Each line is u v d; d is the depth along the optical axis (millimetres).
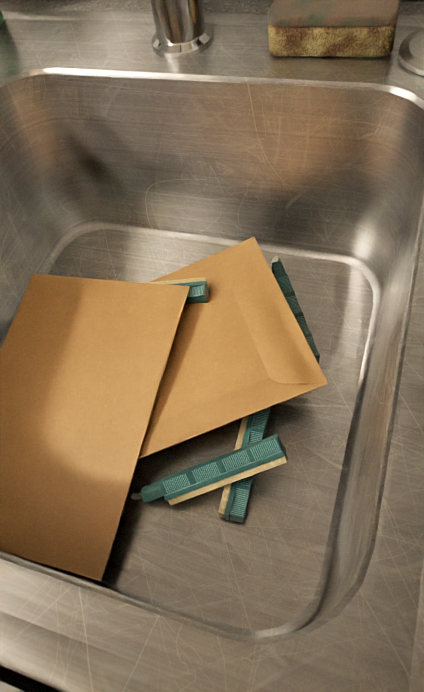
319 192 496
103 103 497
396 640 212
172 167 528
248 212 541
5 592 243
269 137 470
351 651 212
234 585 392
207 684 213
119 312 491
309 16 415
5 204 525
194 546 411
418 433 256
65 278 529
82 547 403
